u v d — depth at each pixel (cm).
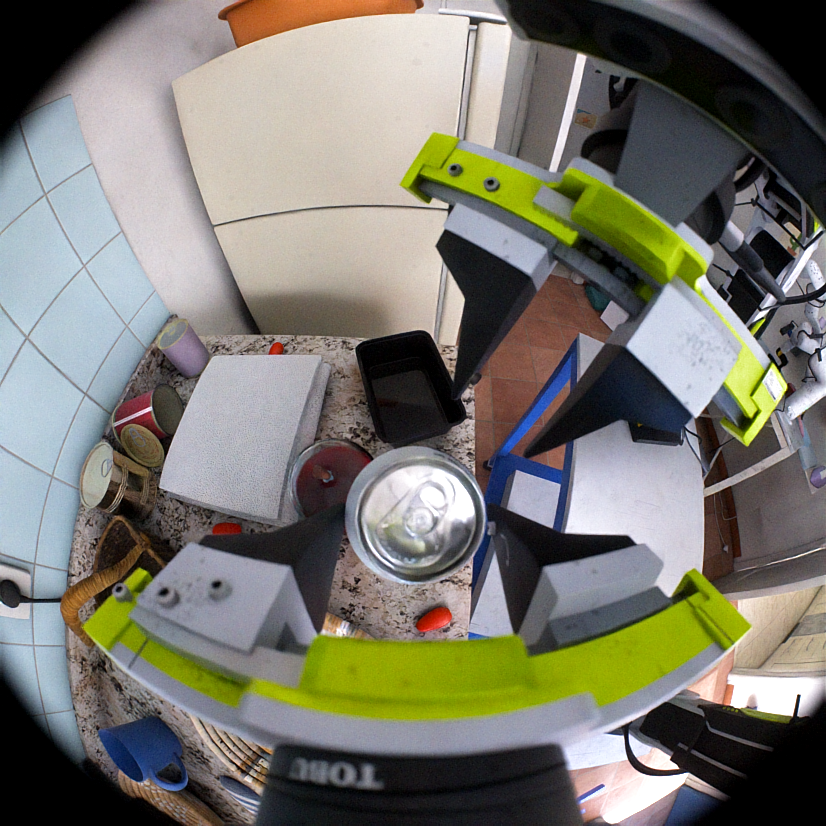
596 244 7.2
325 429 38.7
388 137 31.4
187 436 31.8
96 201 14.9
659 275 5.6
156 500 30.1
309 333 75.0
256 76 17.7
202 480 29.2
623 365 7.5
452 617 26.9
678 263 5.0
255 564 5.8
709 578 92.0
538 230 8.2
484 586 76.9
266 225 45.3
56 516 15.2
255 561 5.9
